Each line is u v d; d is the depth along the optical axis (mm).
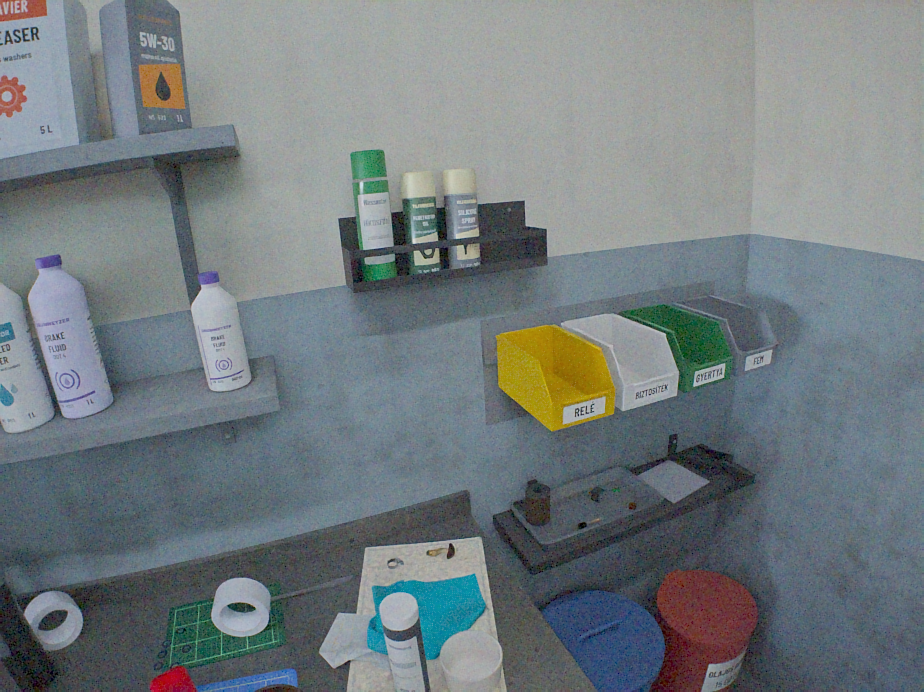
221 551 1034
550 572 1420
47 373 815
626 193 1159
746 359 1113
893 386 1025
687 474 1334
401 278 925
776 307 1312
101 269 809
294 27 815
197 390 800
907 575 1018
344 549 1122
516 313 1138
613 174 1132
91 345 717
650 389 1018
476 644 797
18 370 655
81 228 778
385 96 908
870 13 883
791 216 1213
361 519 1133
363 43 866
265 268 917
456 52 930
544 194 1083
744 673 1560
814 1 993
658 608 1430
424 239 935
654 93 1113
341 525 1115
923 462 970
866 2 883
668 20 1073
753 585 1518
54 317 663
